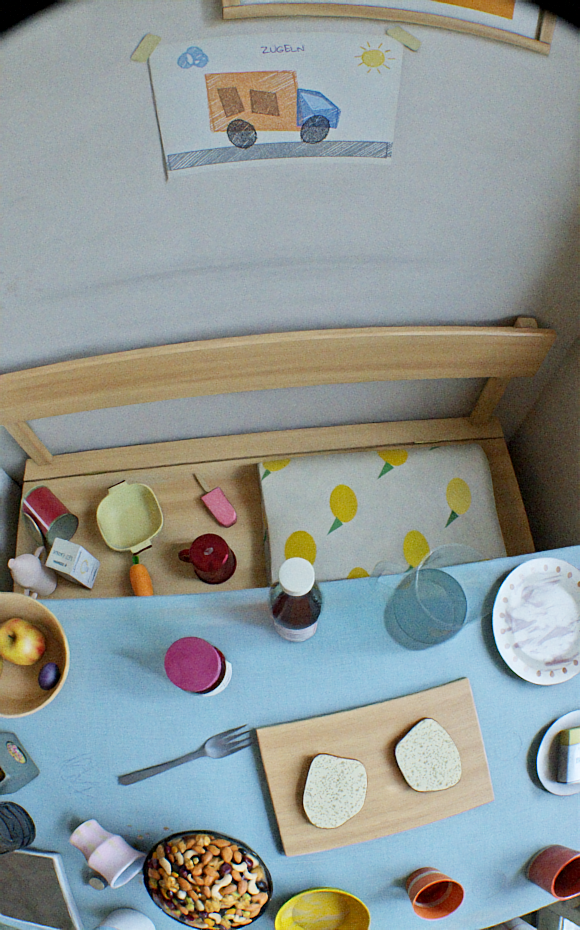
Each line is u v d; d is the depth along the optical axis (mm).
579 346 914
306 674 653
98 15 294
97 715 621
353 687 645
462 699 617
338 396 1078
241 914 422
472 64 396
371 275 762
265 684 648
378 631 678
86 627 677
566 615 669
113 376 835
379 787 569
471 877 507
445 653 661
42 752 590
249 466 1113
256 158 540
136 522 1049
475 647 663
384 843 543
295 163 554
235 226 648
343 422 1177
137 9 301
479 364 904
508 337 831
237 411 1092
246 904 426
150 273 707
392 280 775
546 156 522
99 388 859
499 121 478
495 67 394
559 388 1030
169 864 449
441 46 377
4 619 665
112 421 1065
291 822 549
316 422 1166
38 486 1011
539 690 630
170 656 562
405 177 582
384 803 558
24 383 805
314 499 1000
